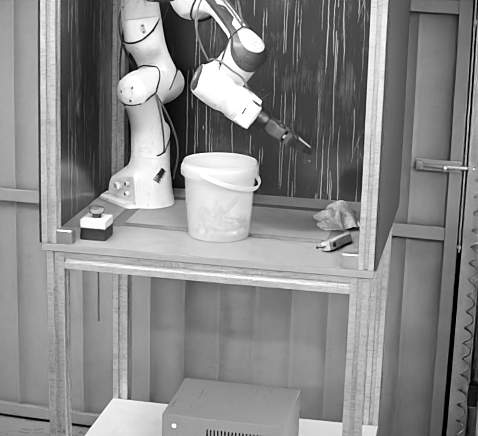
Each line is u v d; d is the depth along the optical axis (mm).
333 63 3776
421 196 4010
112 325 4363
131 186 3735
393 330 4140
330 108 3812
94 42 3680
